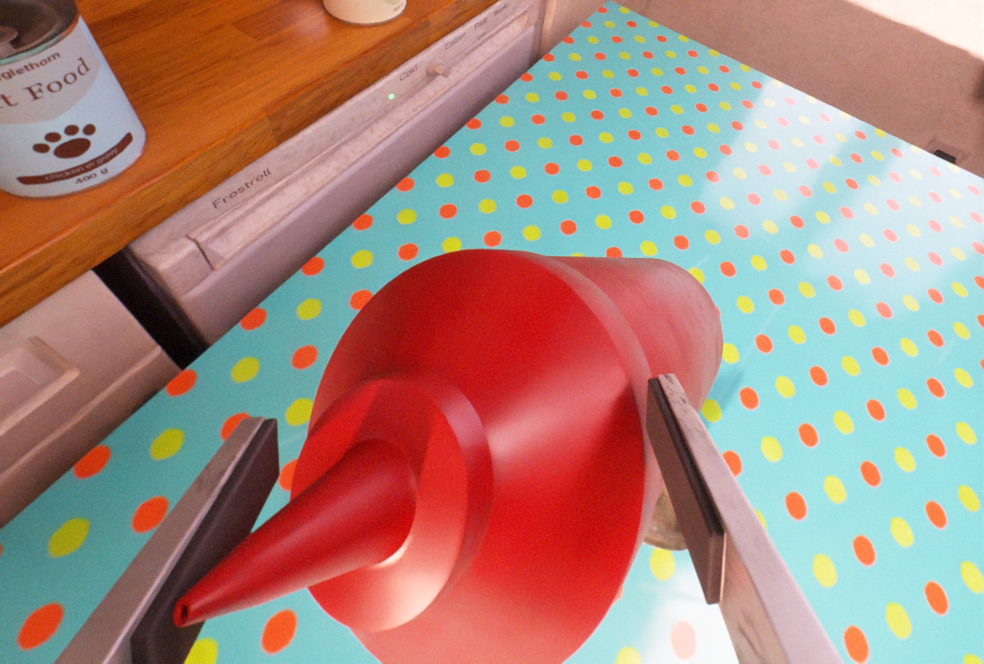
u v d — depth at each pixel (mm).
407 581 80
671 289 200
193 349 594
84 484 307
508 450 91
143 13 445
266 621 284
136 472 316
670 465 85
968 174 705
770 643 57
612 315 117
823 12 1297
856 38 1295
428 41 546
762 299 496
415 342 103
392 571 81
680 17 1489
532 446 92
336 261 434
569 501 92
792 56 1398
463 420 88
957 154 1325
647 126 635
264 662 274
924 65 1256
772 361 454
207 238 432
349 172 570
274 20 474
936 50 1225
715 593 70
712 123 665
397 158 643
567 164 564
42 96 280
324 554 70
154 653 56
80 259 321
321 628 287
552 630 91
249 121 390
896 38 1252
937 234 610
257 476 80
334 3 478
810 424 423
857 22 1273
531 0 787
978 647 343
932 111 1307
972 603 360
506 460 90
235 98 402
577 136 597
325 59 453
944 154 1337
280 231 511
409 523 82
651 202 552
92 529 295
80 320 362
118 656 54
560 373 100
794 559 356
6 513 380
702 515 72
